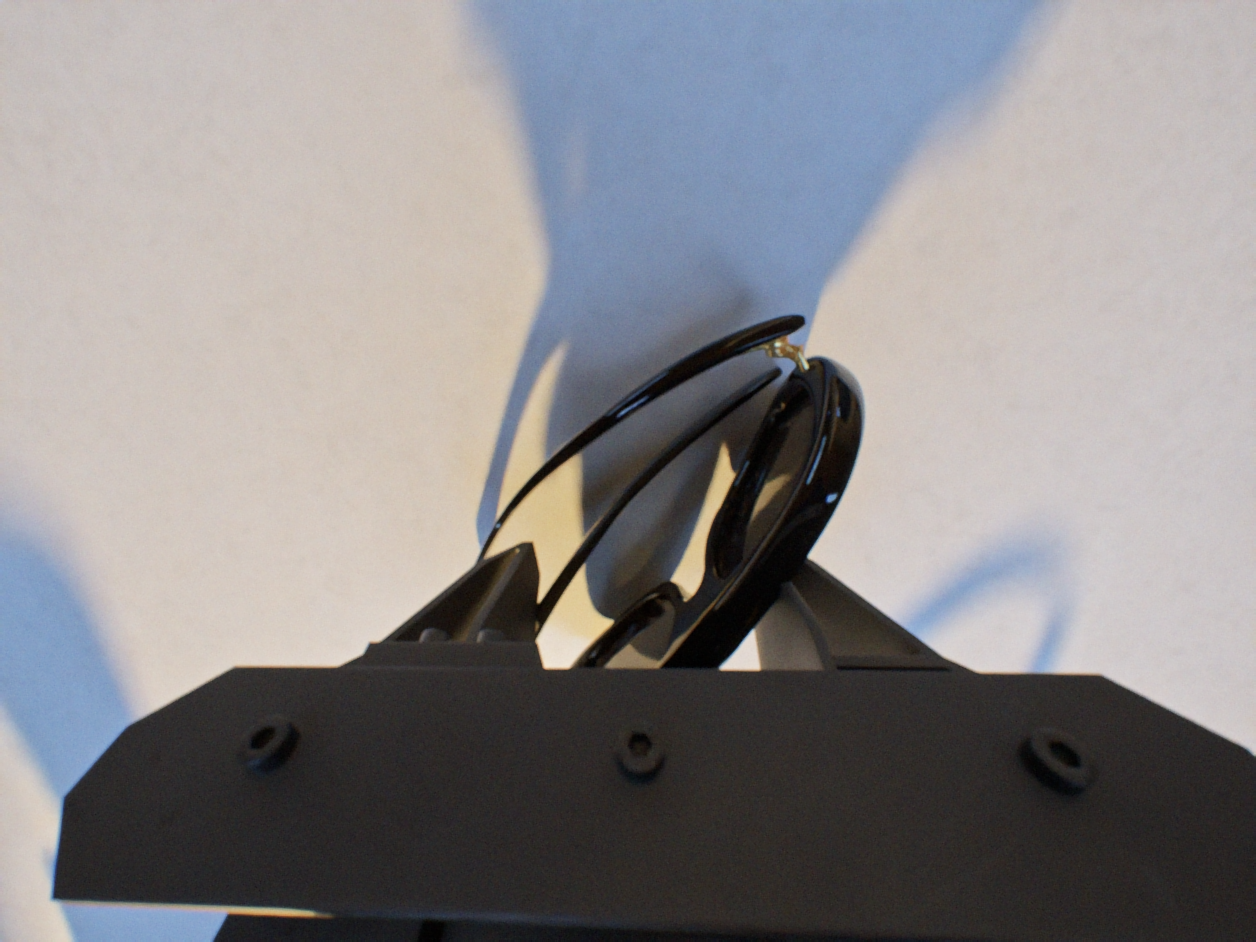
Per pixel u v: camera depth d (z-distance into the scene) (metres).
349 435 0.150
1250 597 0.151
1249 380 0.132
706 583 0.111
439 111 0.122
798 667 0.083
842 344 0.134
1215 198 0.120
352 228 0.132
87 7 0.120
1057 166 0.119
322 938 0.057
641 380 0.140
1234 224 0.121
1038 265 0.126
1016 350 0.132
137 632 0.177
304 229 0.133
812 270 0.129
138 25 0.120
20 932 0.236
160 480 0.158
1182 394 0.134
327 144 0.126
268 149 0.127
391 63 0.120
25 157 0.131
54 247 0.137
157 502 0.161
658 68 0.117
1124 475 0.141
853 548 0.153
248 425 0.151
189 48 0.121
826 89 0.117
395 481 0.154
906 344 0.133
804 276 0.130
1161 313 0.128
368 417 0.148
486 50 0.118
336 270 0.135
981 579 0.154
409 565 0.163
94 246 0.137
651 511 0.152
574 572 0.119
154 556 0.167
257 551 0.164
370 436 0.150
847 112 0.118
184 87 0.124
